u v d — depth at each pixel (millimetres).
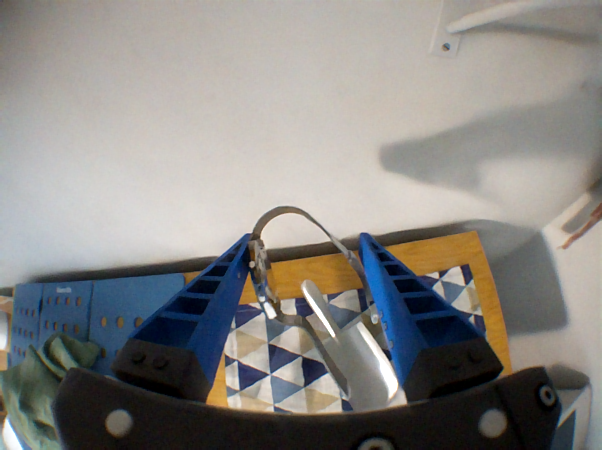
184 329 67
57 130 106
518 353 547
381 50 109
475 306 259
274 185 214
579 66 72
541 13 53
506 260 649
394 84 131
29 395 132
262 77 121
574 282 342
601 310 231
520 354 536
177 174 181
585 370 235
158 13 72
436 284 279
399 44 105
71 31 56
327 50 109
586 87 86
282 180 209
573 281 346
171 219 238
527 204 311
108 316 280
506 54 95
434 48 101
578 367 266
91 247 264
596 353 214
